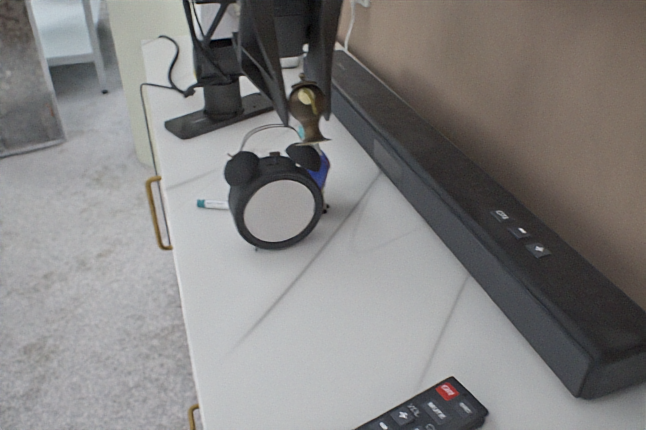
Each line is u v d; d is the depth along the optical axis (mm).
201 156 854
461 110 887
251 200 604
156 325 1565
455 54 874
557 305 488
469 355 523
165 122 933
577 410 470
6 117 2310
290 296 593
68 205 2083
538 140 717
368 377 503
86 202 2099
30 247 1869
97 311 1612
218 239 678
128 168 2312
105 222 1988
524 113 734
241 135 912
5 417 1310
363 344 536
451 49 883
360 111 844
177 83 1110
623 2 547
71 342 1512
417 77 1014
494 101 796
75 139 2544
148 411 1327
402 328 553
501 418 465
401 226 697
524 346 531
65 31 3201
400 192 763
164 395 1366
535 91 705
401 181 732
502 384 494
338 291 599
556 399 479
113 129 2626
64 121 2711
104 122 2693
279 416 470
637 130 560
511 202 625
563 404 475
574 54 627
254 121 956
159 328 1555
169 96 1055
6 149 2371
